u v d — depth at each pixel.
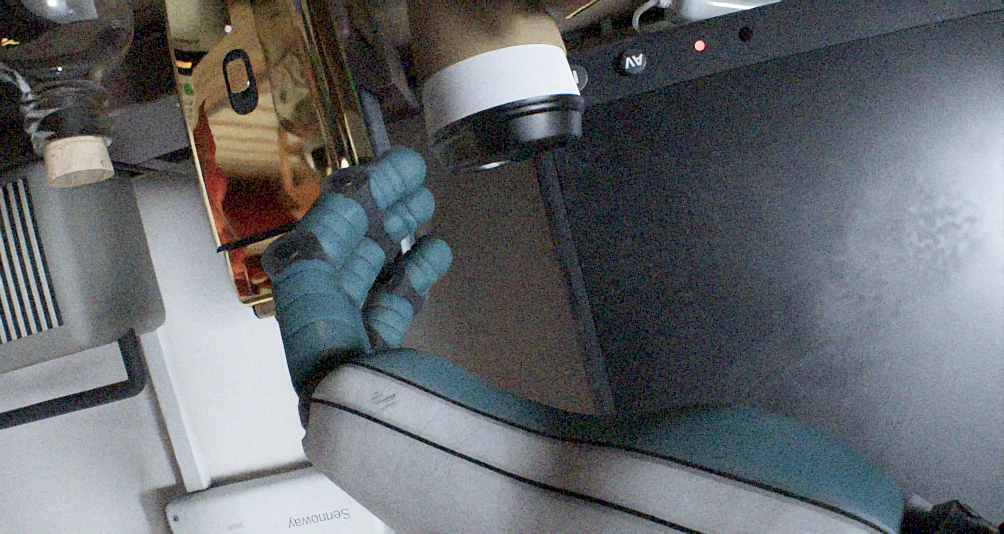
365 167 0.168
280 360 0.511
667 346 0.307
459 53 0.215
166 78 0.262
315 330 0.127
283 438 0.516
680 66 0.296
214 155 0.203
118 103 0.264
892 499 0.075
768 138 0.296
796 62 0.292
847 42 0.290
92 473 0.531
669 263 0.304
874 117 0.292
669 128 0.299
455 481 0.094
